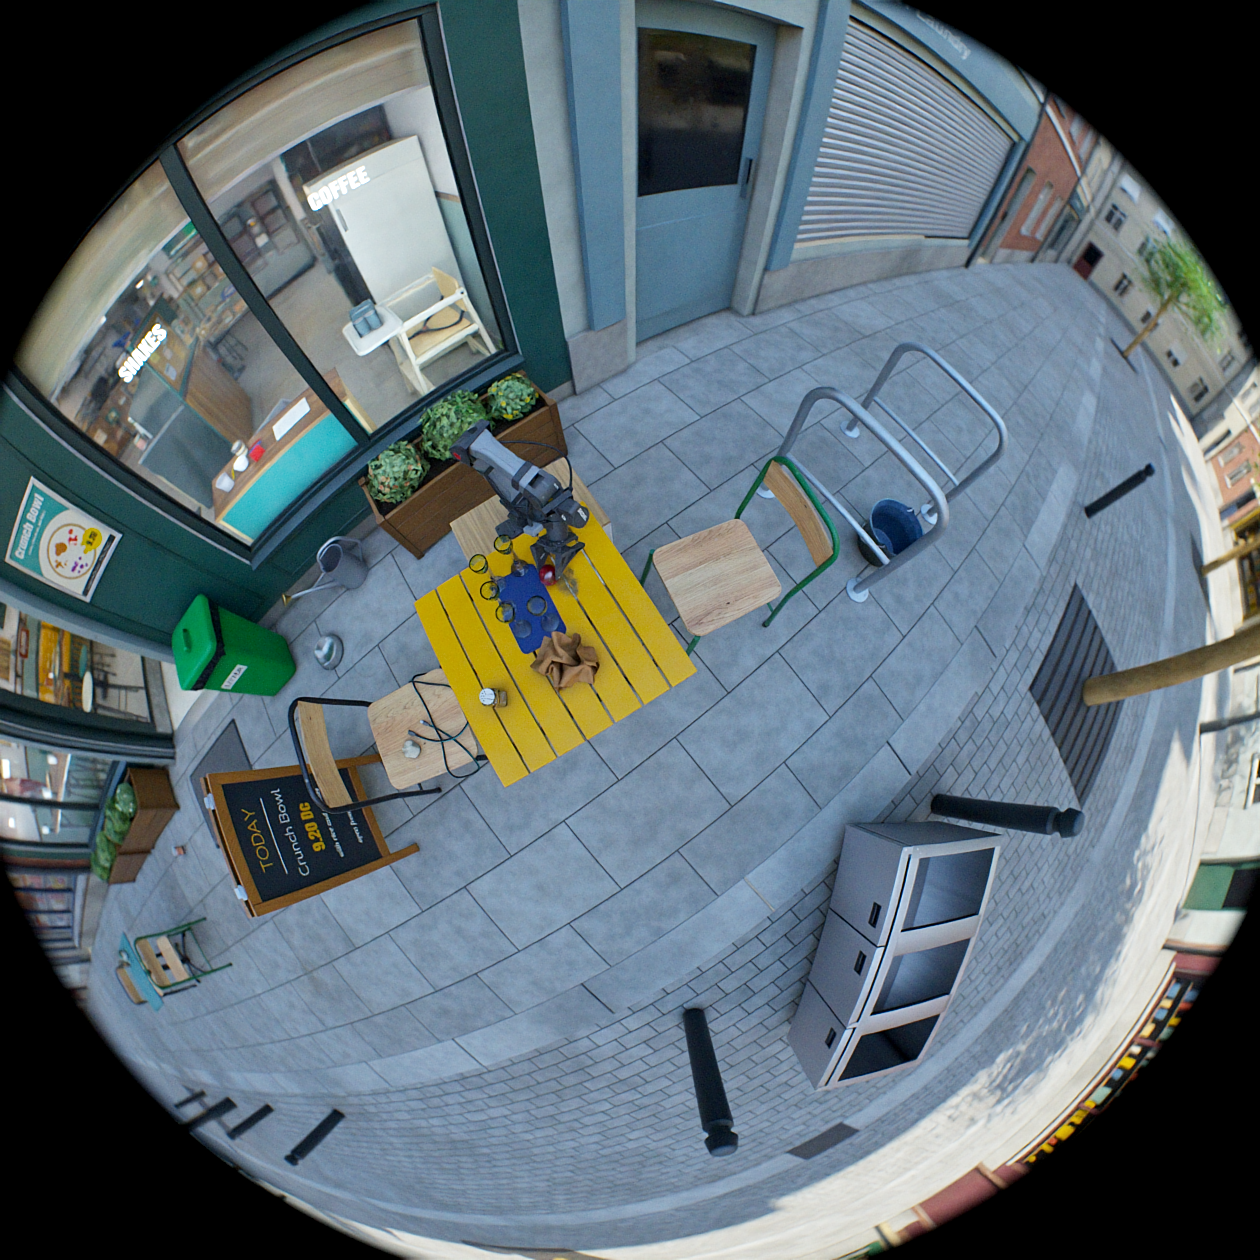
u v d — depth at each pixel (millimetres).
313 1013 1244
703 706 1775
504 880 1579
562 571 1112
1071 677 1761
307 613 1884
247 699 1756
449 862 1592
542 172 893
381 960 1424
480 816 1652
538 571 1133
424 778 1264
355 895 1517
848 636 1847
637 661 1098
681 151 1101
